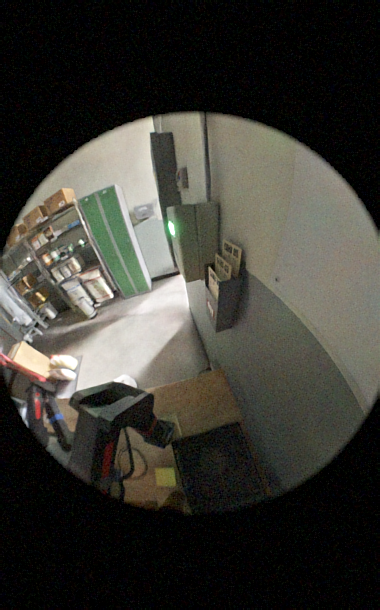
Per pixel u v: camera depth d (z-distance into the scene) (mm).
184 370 1249
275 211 126
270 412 257
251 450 297
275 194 111
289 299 144
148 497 177
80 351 1465
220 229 295
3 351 881
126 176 1092
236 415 400
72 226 1057
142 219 1641
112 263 1653
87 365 1312
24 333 1501
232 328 416
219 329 392
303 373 150
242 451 298
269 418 264
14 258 949
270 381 247
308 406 135
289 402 184
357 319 61
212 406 436
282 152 63
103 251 1477
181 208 237
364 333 55
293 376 173
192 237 295
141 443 338
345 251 59
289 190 90
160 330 1637
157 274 2448
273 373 232
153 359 1358
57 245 1329
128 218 1473
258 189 131
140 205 1475
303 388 149
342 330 78
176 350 1418
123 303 2125
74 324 1878
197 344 1450
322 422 102
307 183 60
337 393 88
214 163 184
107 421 94
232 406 426
